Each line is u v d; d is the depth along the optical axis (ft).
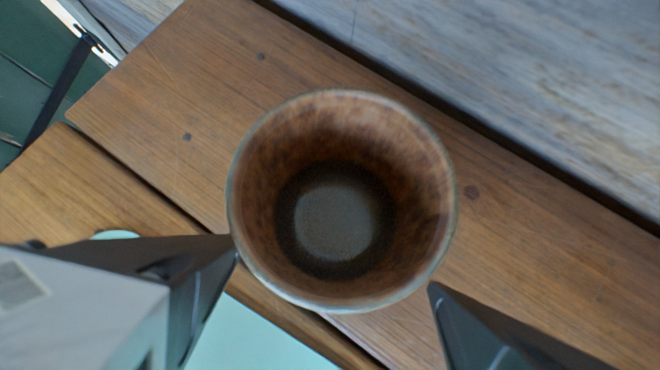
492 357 0.253
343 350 0.536
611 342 0.537
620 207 0.647
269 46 0.720
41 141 0.654
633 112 0.482
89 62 2.555
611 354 0.531
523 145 0.671
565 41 0.460
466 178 0.624
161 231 0.597
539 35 0.475
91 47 2.532
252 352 0.528
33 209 0.612
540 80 0.531
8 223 0.604
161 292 0.181
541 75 0.523
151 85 0.692
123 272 0.201
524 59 0.519
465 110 0.692
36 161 0.641
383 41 0.675
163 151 0.645
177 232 0.597
